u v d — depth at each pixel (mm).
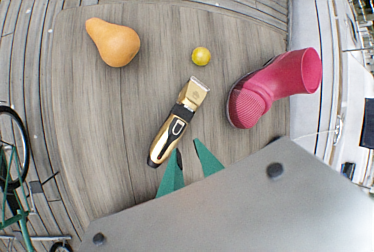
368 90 1261
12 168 740
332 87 1373
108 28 198
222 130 362
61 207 936
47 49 768
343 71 1352
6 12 498
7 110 558
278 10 1562
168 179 115
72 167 248
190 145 336
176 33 292
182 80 311
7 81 656
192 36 306
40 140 840
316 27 1515
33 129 808
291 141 55
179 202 57
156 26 274
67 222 959
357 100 1391
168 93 304
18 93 720
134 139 290
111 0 884
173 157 150
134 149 292
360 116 1359
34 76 761
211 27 319
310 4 1553
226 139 370
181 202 57
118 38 195
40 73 779
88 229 63
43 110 829
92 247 50
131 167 294
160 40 282
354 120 1436
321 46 1481
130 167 293
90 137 258
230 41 342
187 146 333
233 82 358
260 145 419
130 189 298
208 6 1193
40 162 851
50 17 717
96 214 274
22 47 668
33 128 808
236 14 1315
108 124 268
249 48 367
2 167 521
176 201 58
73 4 771
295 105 1912
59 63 215
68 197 958
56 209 918
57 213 922
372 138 952
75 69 230
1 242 626
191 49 309
